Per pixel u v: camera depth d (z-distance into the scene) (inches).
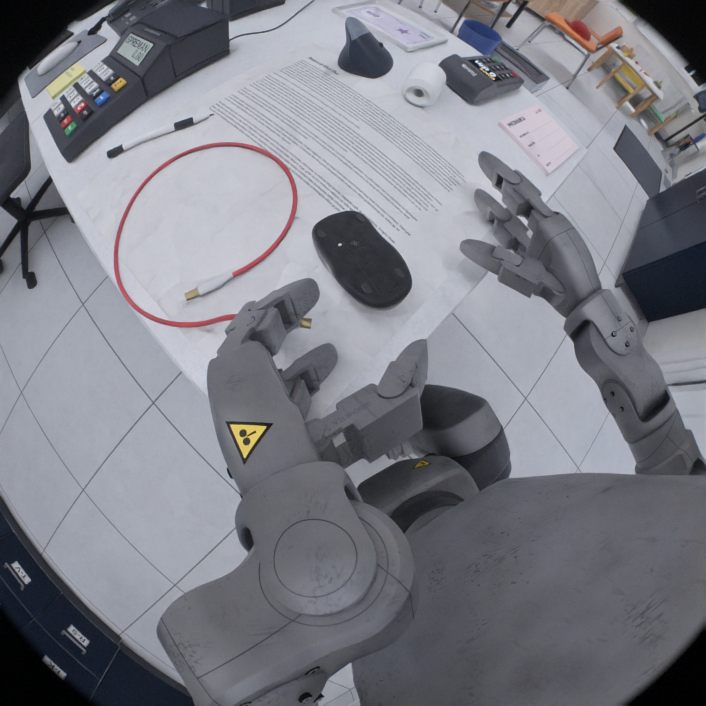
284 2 13.97
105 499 33.37
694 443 6.98
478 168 14.69
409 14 16.24
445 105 14.98
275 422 5.40
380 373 12.52
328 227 11.77
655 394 8.01
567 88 63.56
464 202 14.20
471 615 3.94
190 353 11.23
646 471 7.94
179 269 11.42
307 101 13.32
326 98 13.54
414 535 7.91
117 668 22.02
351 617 3.09
